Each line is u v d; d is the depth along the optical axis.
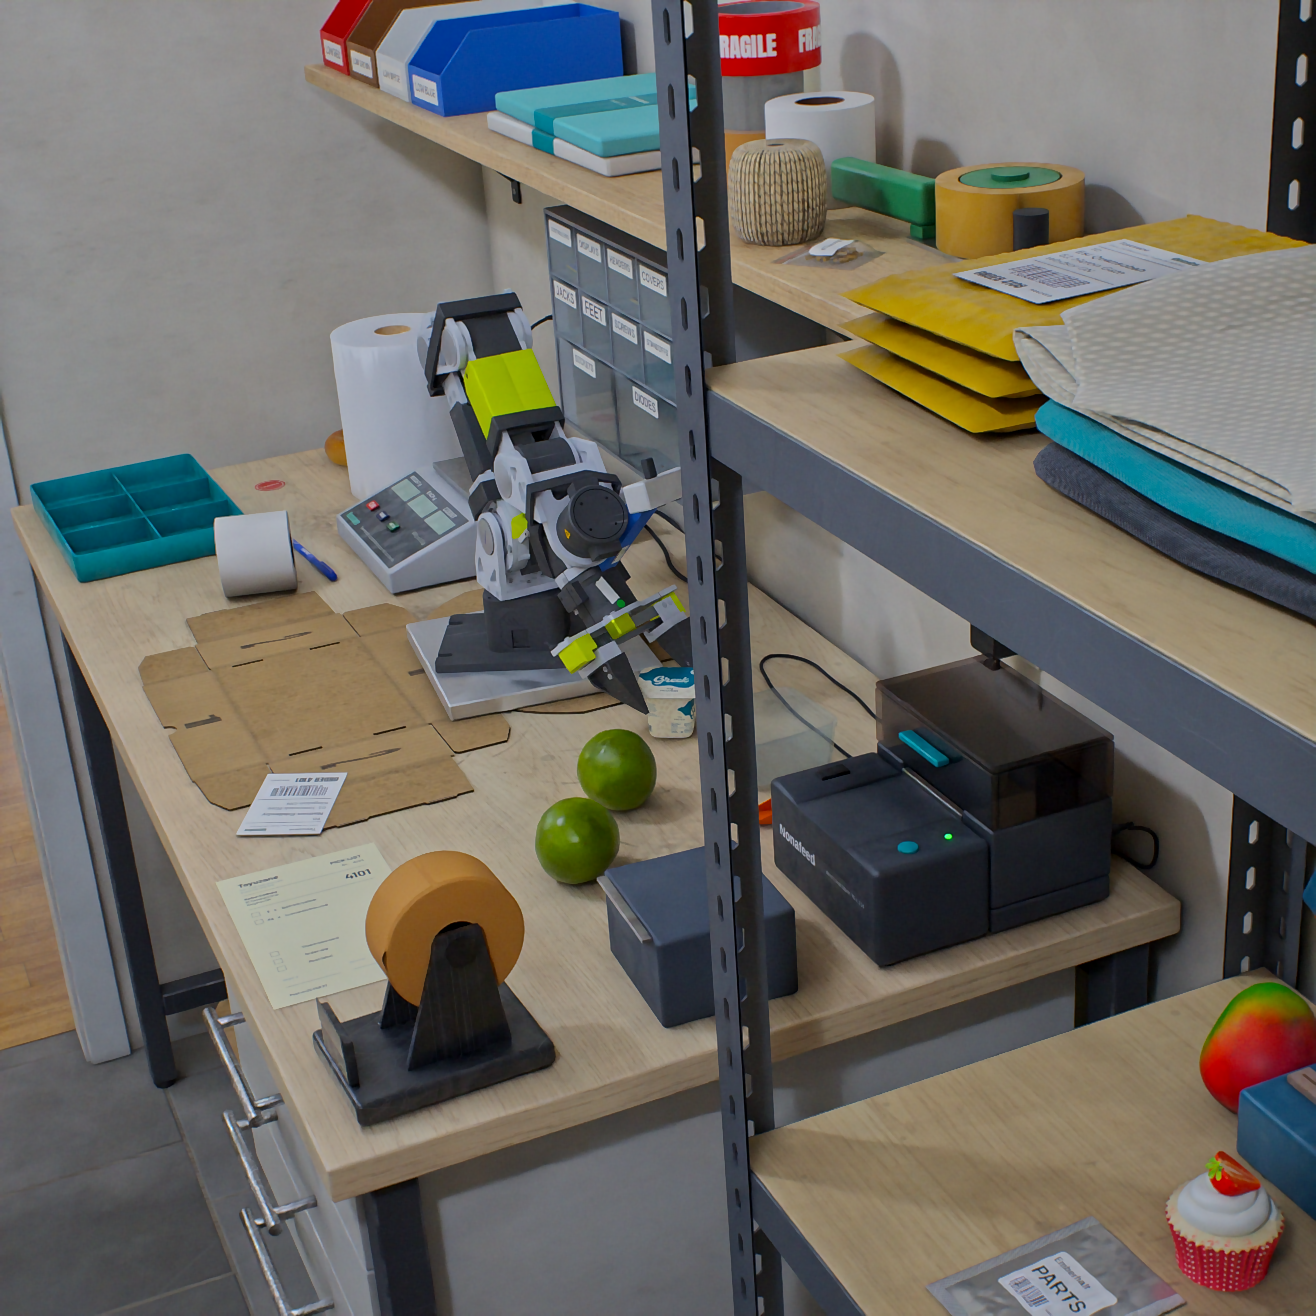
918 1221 1.327
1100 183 1.552
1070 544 0.913
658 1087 1.504
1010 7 1.608
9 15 2.554
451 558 2.340
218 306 2.788
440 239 2.878
